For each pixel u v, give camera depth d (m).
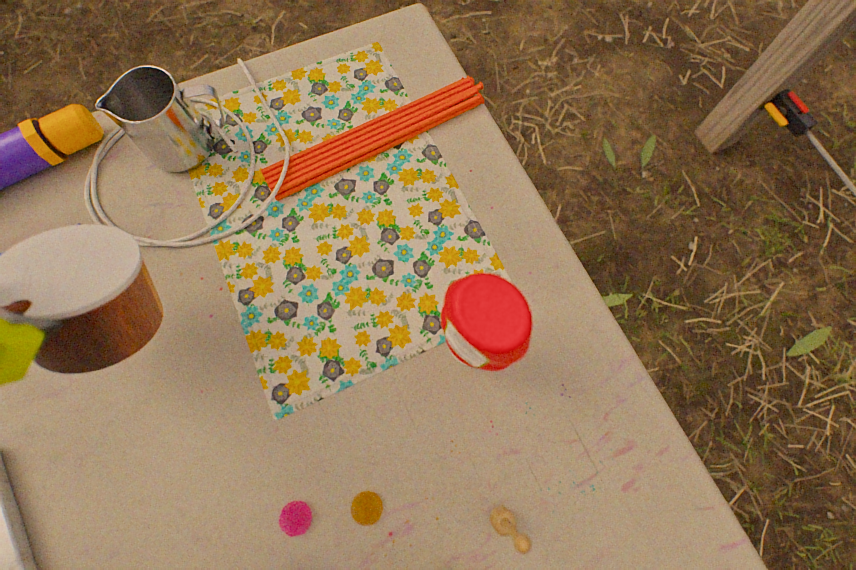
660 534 0.429
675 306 1.272
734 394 1.202
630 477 0.445
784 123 1.187
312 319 0.487
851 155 1.449
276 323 0.485
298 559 0.416
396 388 0.467
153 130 0.468
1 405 0.453
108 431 0.448
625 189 1.392
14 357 0.243
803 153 1.448
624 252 1.325
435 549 0.421
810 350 1.238
